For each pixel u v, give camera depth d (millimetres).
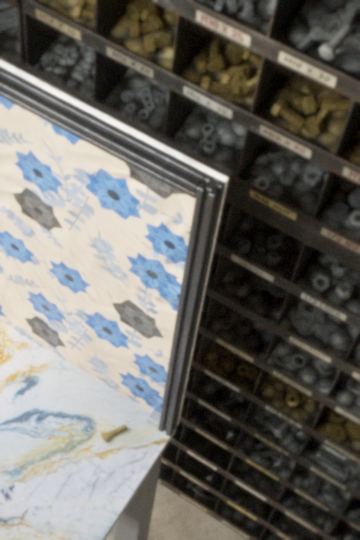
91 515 1508
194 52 1261
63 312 1487
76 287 1403
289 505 2008
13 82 1107
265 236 1459
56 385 1599
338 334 1513
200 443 2065
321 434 1678
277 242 1439
